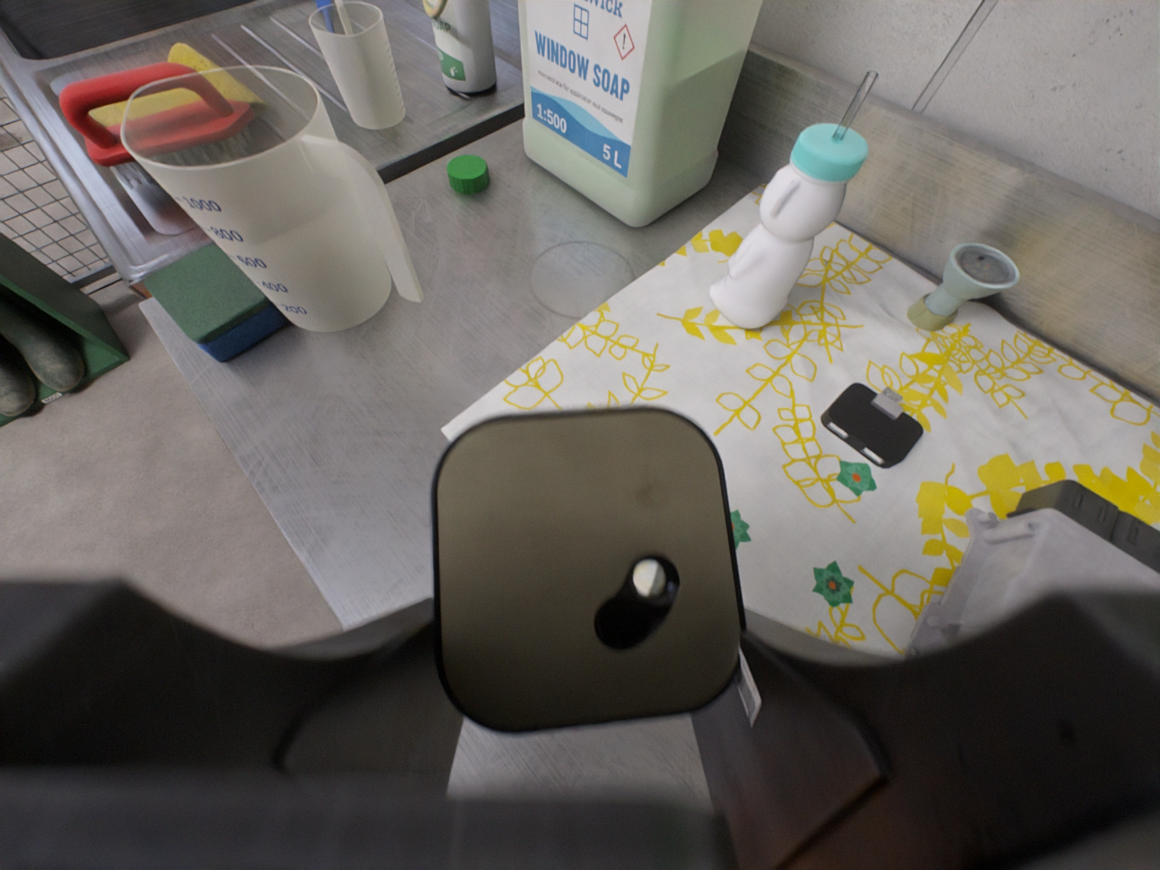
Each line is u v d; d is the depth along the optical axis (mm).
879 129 379
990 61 322
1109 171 313
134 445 1291
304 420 333
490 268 412
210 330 332
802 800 59
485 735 243
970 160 349
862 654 61
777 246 304
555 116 423
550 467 81
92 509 1200
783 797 64
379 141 516
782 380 357
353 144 512
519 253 422
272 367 355
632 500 81
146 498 1217
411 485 310
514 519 79
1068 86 303
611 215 450
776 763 65
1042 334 383
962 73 336
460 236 431
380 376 353
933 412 345
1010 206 348
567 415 83
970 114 346
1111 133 302
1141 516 308
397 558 286
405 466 317
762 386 354
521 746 241
